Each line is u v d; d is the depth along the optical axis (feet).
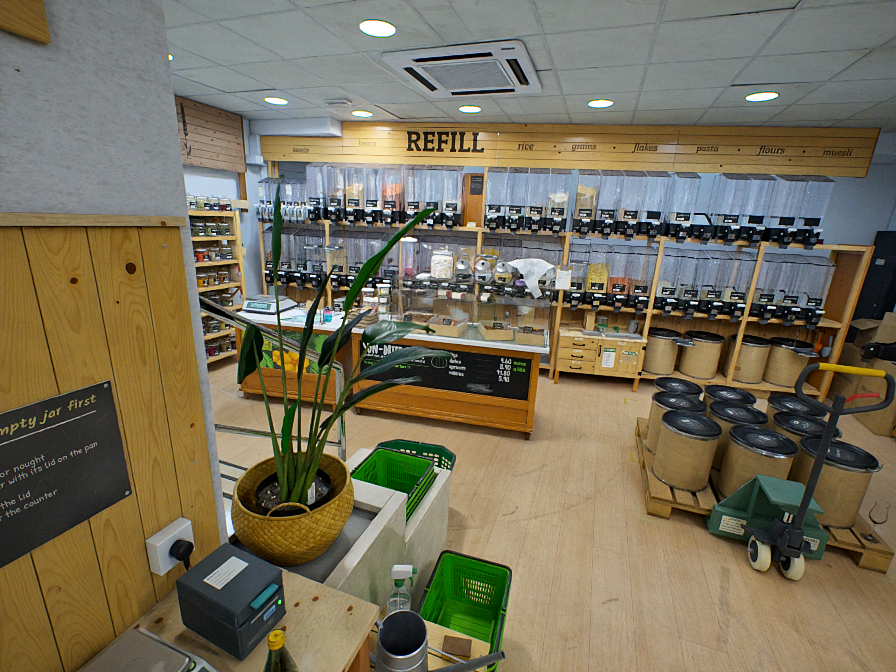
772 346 14.964
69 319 2.399
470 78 10.007
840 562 7.652
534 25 7.411
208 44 8.968
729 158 13.890
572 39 7.894
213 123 14.445
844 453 7.970
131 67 2.568
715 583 7.065
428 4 6.858
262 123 16.107
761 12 6.608
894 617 6.587
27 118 2.149
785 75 9.240
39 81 2.174
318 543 3.982
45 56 2.183
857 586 7.141
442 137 15.210
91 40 2.359
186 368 3.148
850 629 6.350
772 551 7.290
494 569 5.996
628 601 6.647
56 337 2.352
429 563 6.439
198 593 2.805
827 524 7.865
